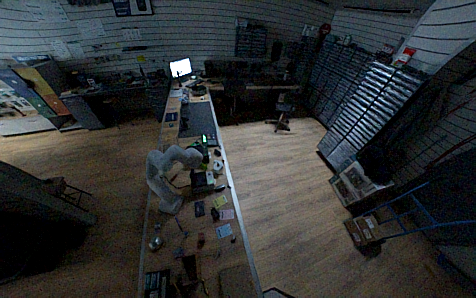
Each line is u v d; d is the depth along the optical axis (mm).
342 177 1838
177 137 1448
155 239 752
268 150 2537
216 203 990
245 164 2263
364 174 1449
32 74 1563
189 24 2137
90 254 1192
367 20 1906
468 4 766
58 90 1915
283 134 2915
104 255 1214
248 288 610
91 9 1571
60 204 1039
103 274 1099
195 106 1917
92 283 1030
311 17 2459
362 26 2020
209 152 1297
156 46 2239
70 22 1581
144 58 2318
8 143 2052
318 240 1518
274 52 2849
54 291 942
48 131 2387
